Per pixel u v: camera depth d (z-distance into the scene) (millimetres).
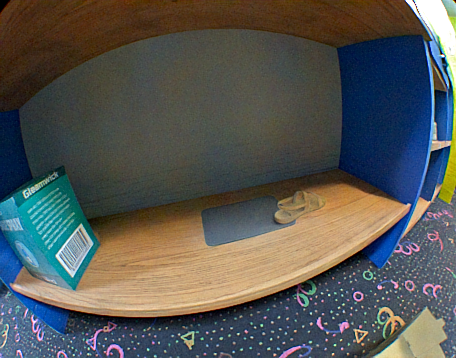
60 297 175
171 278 272
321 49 429
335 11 194
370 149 465
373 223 319
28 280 166
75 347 203
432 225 485
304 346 296
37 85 201
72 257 236
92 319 348
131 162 458
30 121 263
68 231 245
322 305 406
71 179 412
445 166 551
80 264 255
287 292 486
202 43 364
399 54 203
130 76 354
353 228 324
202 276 275
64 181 254
